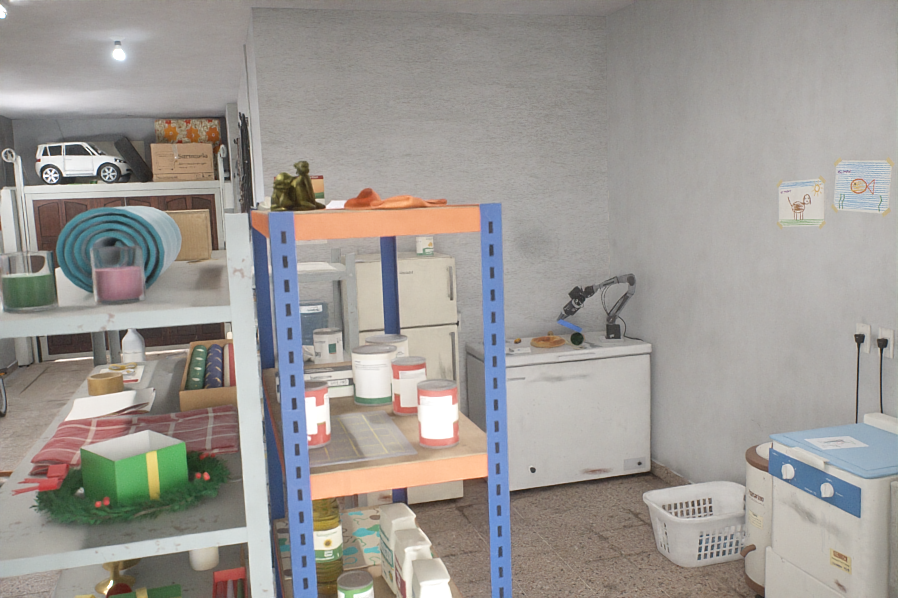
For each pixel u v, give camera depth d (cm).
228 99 881.9
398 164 504.3
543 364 475.9
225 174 997.6
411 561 154.0
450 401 140.6
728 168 414.2
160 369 254.0
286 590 179.4
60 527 130.6
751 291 403.1
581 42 527.3
